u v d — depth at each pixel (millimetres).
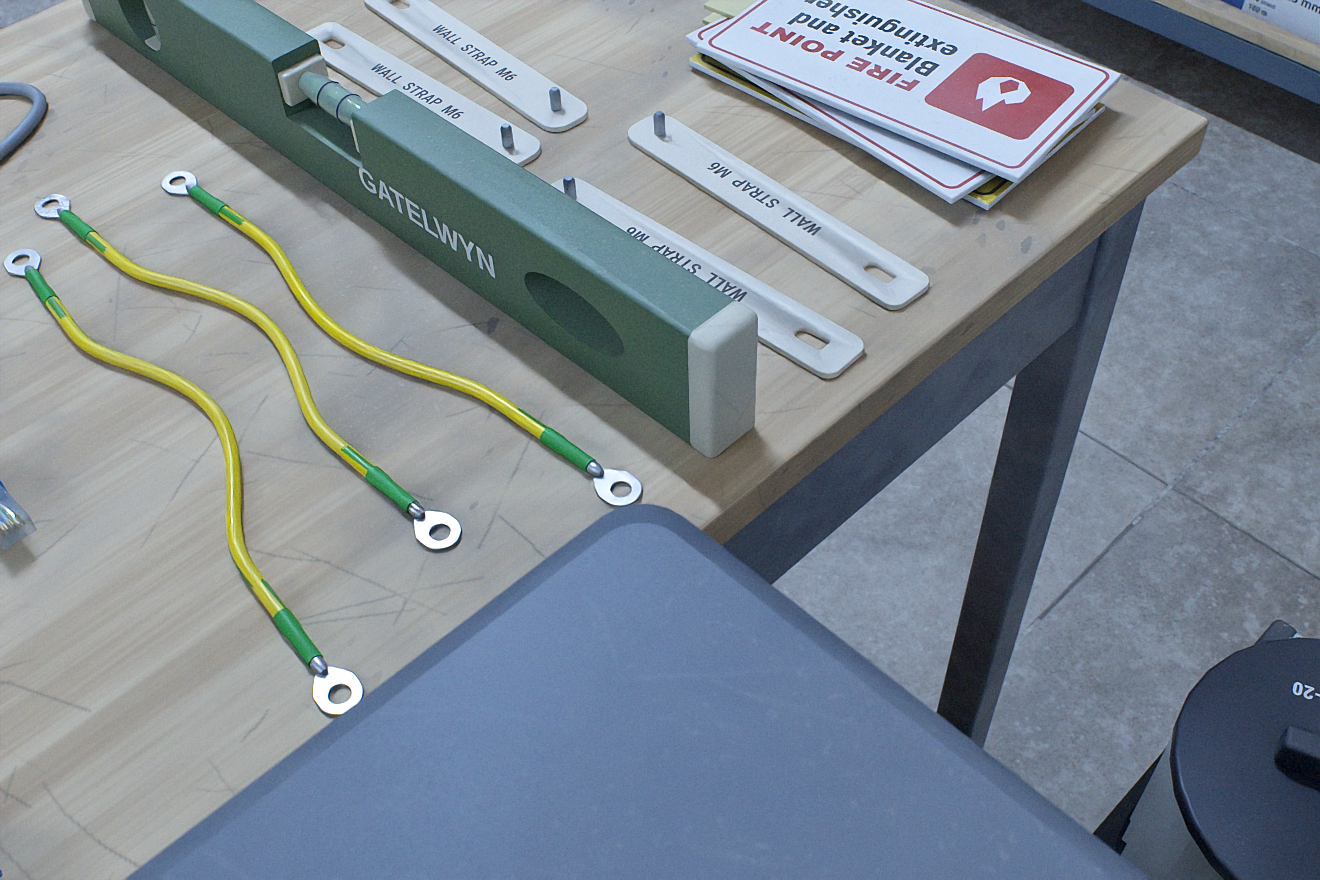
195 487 426
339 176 511
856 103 525
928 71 538
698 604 240
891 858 207
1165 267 1639
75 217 513
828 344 456
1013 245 491
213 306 483
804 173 522
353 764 221
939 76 536
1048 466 661
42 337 476
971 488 1419
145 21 589
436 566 403
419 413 445
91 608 396
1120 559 1352
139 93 576
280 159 540
